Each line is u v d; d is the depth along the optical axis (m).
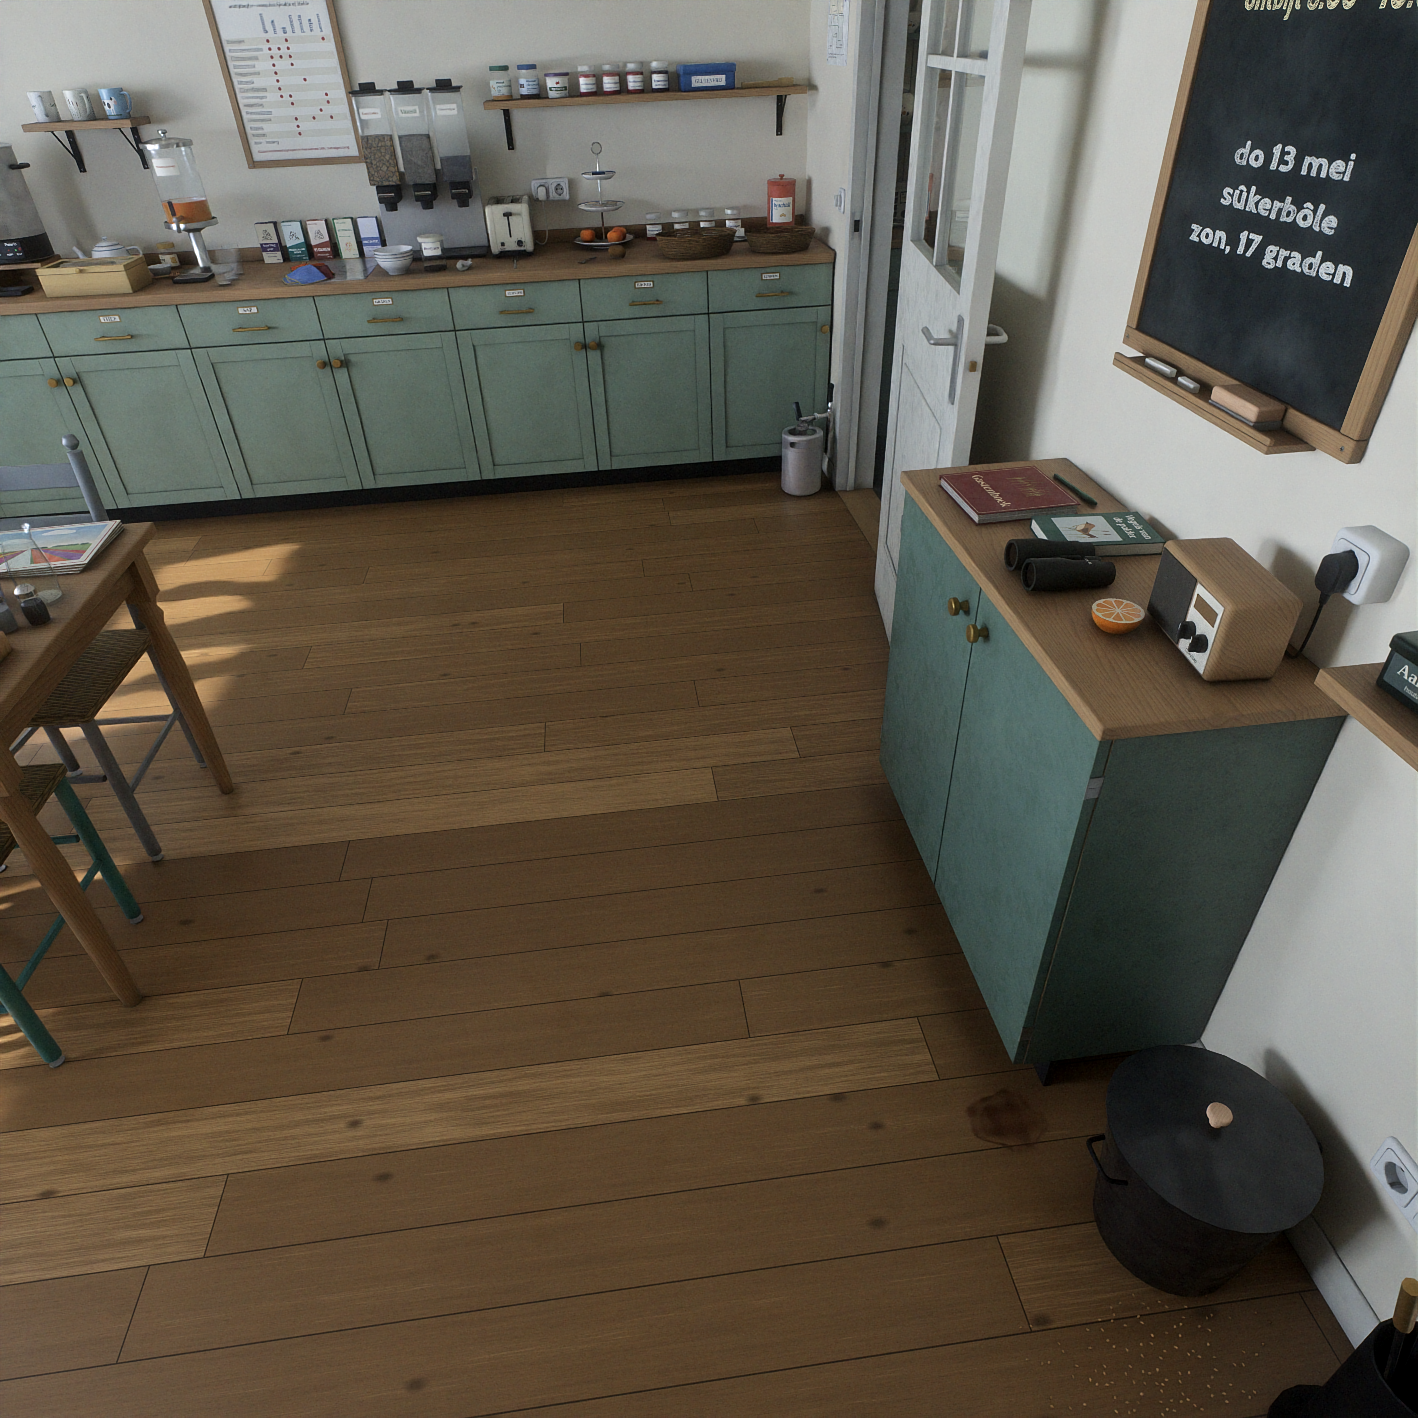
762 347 3.799
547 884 2.194
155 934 2.115
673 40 3.658
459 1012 1.913
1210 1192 1.286
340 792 2.494
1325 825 1.339
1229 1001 1.605
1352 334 1.192
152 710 2.840
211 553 3.718
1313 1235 1.442
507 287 3.560
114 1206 1.618
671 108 3.786
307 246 3.867
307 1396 1.379
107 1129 1.734
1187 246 1.499
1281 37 1.262
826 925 2.062
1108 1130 1.420
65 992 1.993
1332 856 1.332
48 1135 1.729
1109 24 1.674
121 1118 1.751
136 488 3.831
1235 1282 1.456
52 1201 1.629
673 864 2.231
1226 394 1.360
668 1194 1.598
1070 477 1.889
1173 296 1.547
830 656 2.943
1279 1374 1.357
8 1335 1.461
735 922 2.079
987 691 1.625
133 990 1.937
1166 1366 1.370
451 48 3.591
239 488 3.874
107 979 1.892
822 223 3.790
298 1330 1.450
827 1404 1.347
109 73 3.516
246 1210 1.603
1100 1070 1.755
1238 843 1.403
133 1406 1.378
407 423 3.808
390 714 2.776
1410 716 1.009
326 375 3.660
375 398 3.737
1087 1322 1.419
